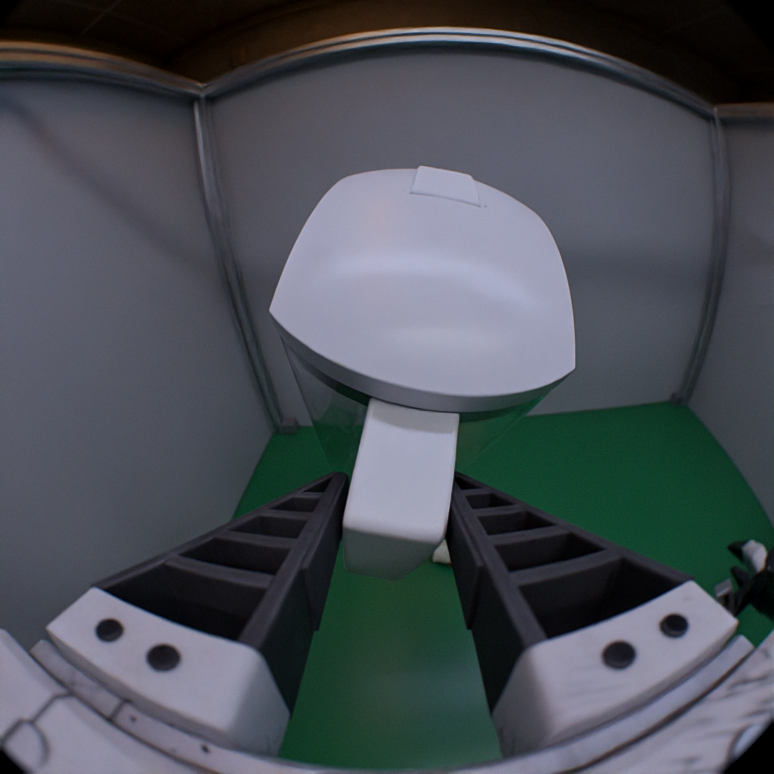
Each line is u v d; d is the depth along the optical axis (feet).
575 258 2.012
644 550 1.381
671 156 1.298
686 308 1.982
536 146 1.613
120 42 1.329
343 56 1.371
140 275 1.420
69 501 0.876
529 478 2.201
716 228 1.438
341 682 1.143
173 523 1.566
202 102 1.471
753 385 1.337
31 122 0.396
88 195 0.925
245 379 2.656
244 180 1.953
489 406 0.255
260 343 2.706
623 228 1.788
